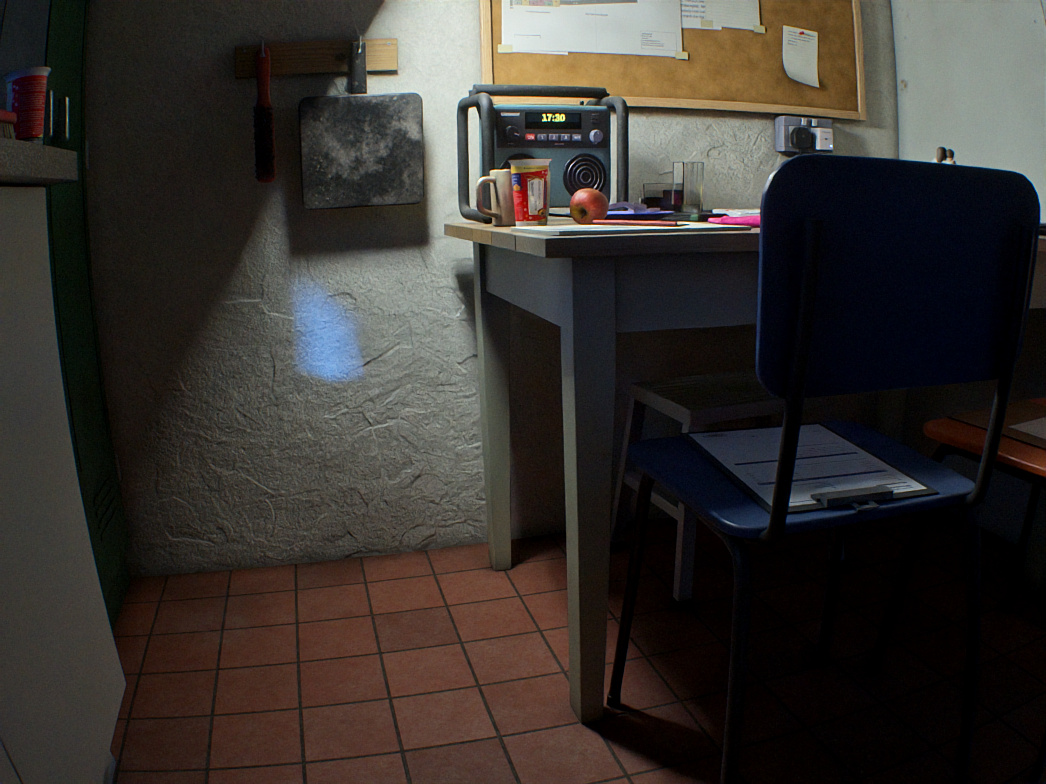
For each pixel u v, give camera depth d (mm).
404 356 1799
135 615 1568
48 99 1139
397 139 1611
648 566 1788
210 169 1607
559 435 1932
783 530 821
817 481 965
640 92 1786
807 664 1355
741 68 1832
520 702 1300
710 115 1855
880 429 2029
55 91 1250
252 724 1226
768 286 742
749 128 1886
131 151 1553
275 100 1609
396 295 1766
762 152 1908
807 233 712
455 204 1755
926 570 1661
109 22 1473
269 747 1168
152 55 1518
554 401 1911
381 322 1770
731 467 1031
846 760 1079
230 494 1765
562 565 1811
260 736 1195
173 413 1695
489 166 1478
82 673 867
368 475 1837
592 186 1588
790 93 1878
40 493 826
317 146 1575
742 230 1126
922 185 742
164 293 1637
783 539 1887
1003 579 1569
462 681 1366
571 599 1220
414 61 1664
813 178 717
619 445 1978
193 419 1709
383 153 1614
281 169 1645
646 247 1036
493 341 1676
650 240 1035
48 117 1146
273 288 1695
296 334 1729
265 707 1276
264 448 1763
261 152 1554
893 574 1660
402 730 1226
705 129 1859
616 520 1855
